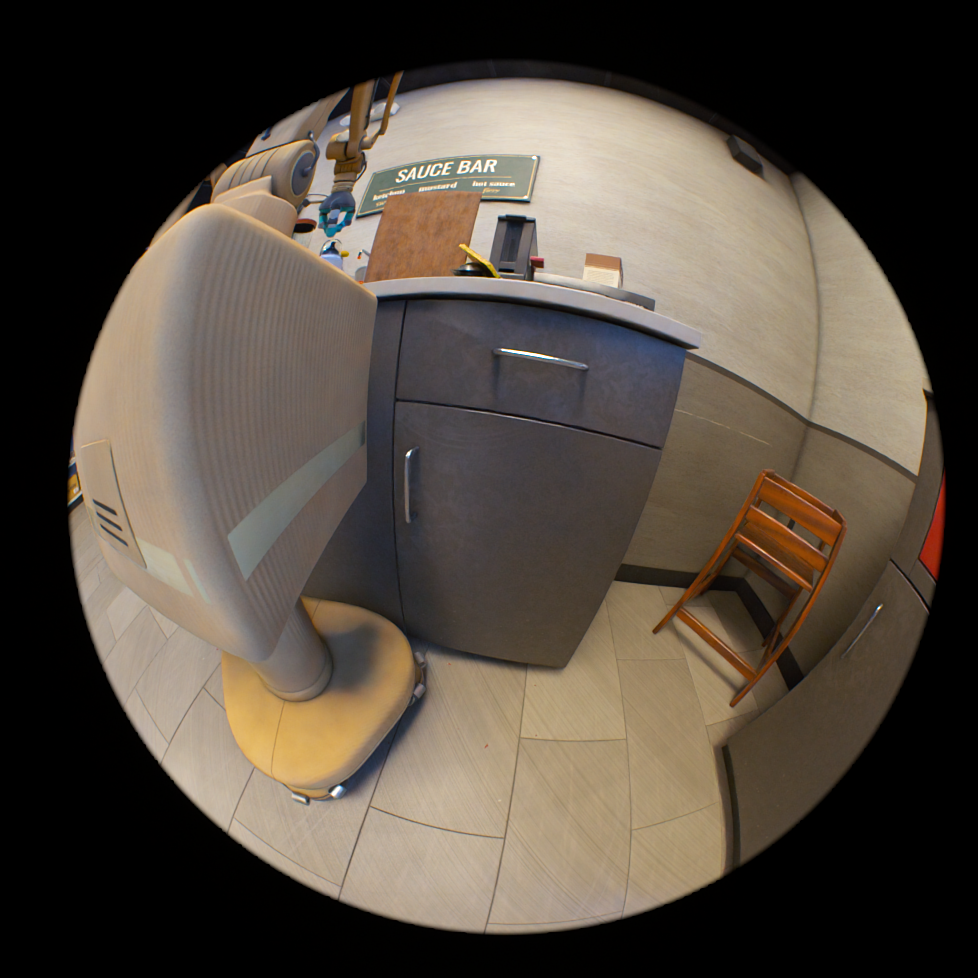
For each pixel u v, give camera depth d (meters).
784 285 0.496
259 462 0.126
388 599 0.630
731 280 0.588
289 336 0.128
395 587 0.606
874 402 0.279
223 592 0.090
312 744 0.242
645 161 0.386
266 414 0.126
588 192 0.541
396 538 0.544
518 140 0.418
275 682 0.271
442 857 0.185
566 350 0.368
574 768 0.450
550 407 0.407
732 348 0.715
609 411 0.397
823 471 0.640
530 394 0.402
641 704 0.628
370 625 0.519
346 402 0.266
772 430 0.802
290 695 0.290
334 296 0.169
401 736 0.480
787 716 0.233
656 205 0.511
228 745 0.208
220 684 0.351
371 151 0.409
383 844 0.180
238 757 0.199
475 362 0.391
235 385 0.089
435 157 0.479
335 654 0.427
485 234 0.678
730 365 0.746
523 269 0.497
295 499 0.178
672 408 0.378
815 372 0.620
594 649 0.836
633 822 0.267
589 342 0.358
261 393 0.116
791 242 0.337
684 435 0.894
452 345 0.382
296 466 0.177
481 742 0.510
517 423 0.423
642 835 0.219
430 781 0.383
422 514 0.511
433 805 0.322
